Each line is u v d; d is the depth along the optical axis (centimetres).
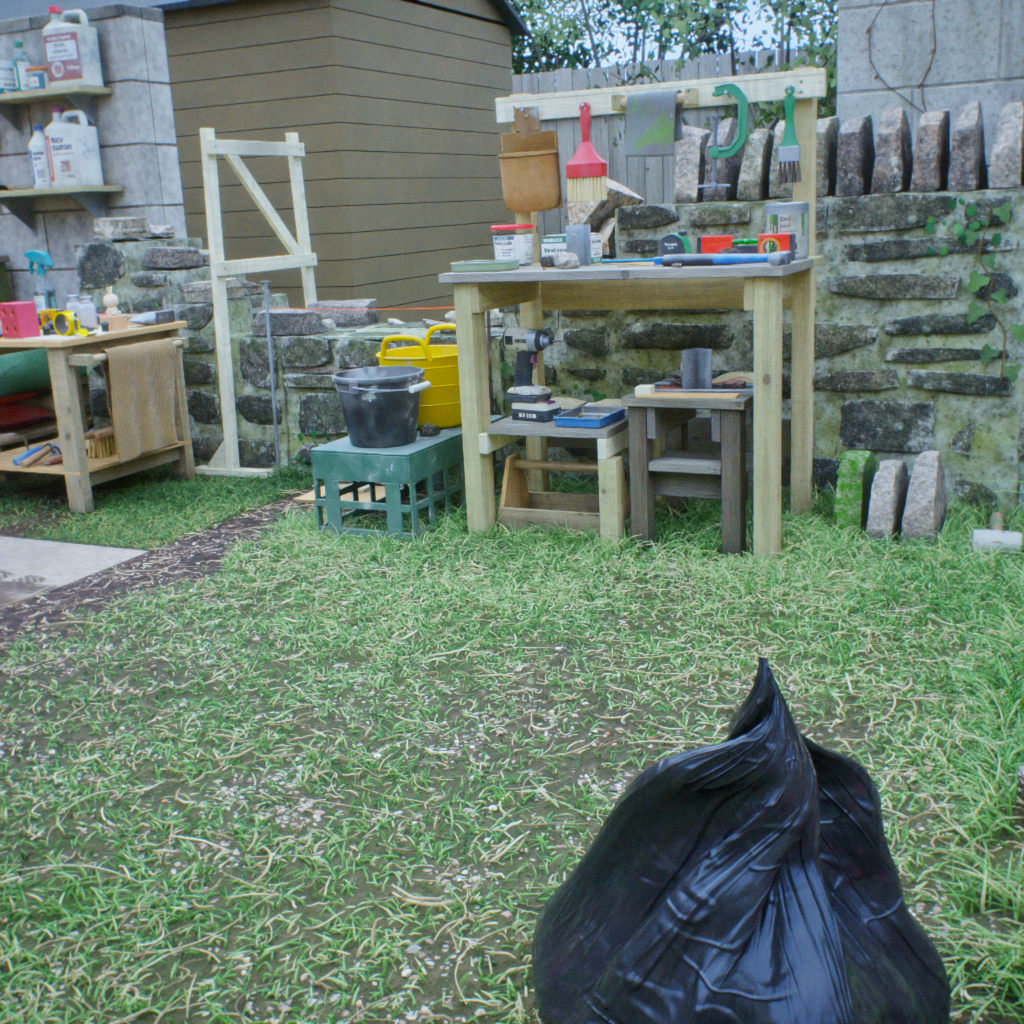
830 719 195.4
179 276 411.0
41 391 449.7
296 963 138.7
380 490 366.5
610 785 177.6
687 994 104.9
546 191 314.2
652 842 114.1
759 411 271.7
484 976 134.8
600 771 181.9
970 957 132.3
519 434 299.5
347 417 313.4
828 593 250.7
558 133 818.6
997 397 299.5
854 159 312.2
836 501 290.5
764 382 269.6
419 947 140.8
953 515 284.1
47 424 437.5
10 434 381.7
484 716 202.9
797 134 289.9
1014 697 193.8
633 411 286.4
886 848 116.5
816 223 311.1
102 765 190.0
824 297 315.6
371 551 299.0
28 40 457.7
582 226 299.5
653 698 207.2
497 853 158.6
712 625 237.4
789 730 106.8
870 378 312.8
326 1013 129.8
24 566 307.9
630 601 257.7
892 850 156.2
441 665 226.9
